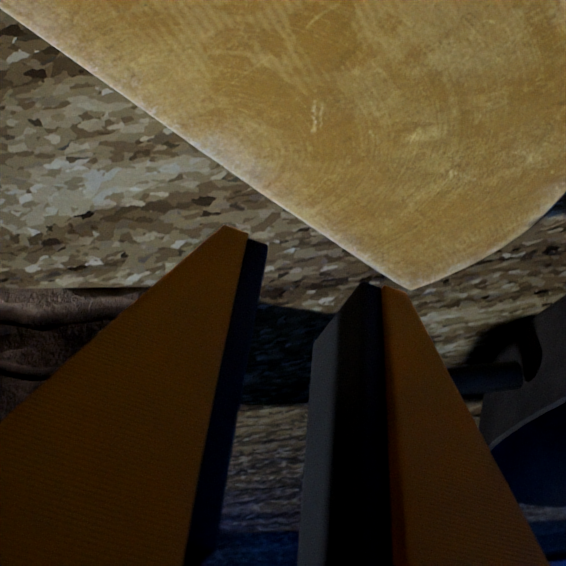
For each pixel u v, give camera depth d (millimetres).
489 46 114
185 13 101
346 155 133
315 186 140
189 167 174
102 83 148
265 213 193
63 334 207
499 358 271
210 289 55
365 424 52
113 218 188
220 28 105
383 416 53
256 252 62
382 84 119
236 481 403
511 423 238
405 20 107
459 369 230
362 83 118
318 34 108
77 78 146
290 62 112
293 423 329
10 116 152
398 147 133
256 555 606
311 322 247
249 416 317
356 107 122
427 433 52
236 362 51
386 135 130
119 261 205
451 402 57
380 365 58
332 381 61
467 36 112
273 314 240
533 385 235
